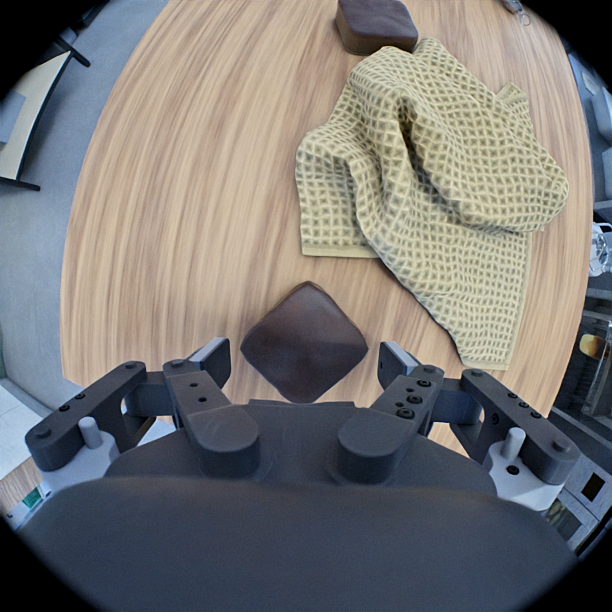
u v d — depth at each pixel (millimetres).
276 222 163
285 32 138
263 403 72
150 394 83
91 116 905
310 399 152
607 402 707
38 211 976
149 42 133
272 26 136
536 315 174
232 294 169
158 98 145
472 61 140
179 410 57
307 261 167
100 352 175
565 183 109
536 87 140
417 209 147
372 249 161
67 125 900
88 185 154
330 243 159
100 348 174
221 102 149
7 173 712
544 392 186
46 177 946
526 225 132
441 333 175
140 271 166
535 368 182
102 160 152
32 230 991
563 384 1172
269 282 169
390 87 102
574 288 171
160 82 143
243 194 160
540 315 174
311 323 145
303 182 152
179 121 150
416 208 146
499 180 124
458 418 84
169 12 126
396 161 119
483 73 142
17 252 1005
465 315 162
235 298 170
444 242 153
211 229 163
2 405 896
